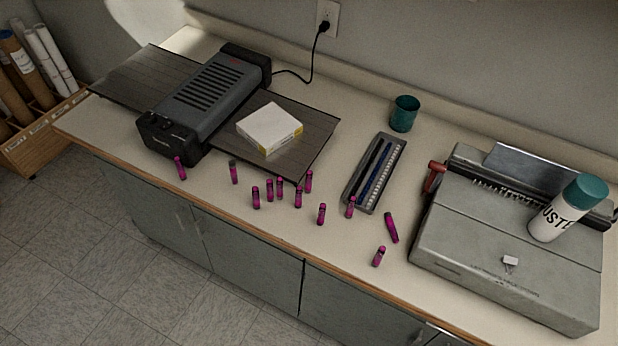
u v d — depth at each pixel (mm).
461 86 1218
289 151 1125
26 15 2032
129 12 1721
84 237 1945
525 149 1250
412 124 1252
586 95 1061
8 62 1918
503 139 1262
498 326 899
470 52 1127
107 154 1150
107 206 2063
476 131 1289
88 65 2235
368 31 1233
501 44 1070
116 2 1714
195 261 1785
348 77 1379
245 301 1796
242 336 1701
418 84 1287
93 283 1805
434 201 993
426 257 924
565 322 850
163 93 1245
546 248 927
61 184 2131
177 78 1294
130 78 1279
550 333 897
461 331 894
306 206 1071
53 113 2061
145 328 1697
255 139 1099
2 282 1783
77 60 2253
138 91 1243
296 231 1021
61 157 2245
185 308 1760
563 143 1173
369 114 1315
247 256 1399
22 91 2056
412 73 1268
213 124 1114
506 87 1152
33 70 1907
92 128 1201
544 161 922
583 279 882
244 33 1462
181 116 1086
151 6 1626
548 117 1157
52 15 2034
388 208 1084
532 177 971
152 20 1687
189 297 1792
